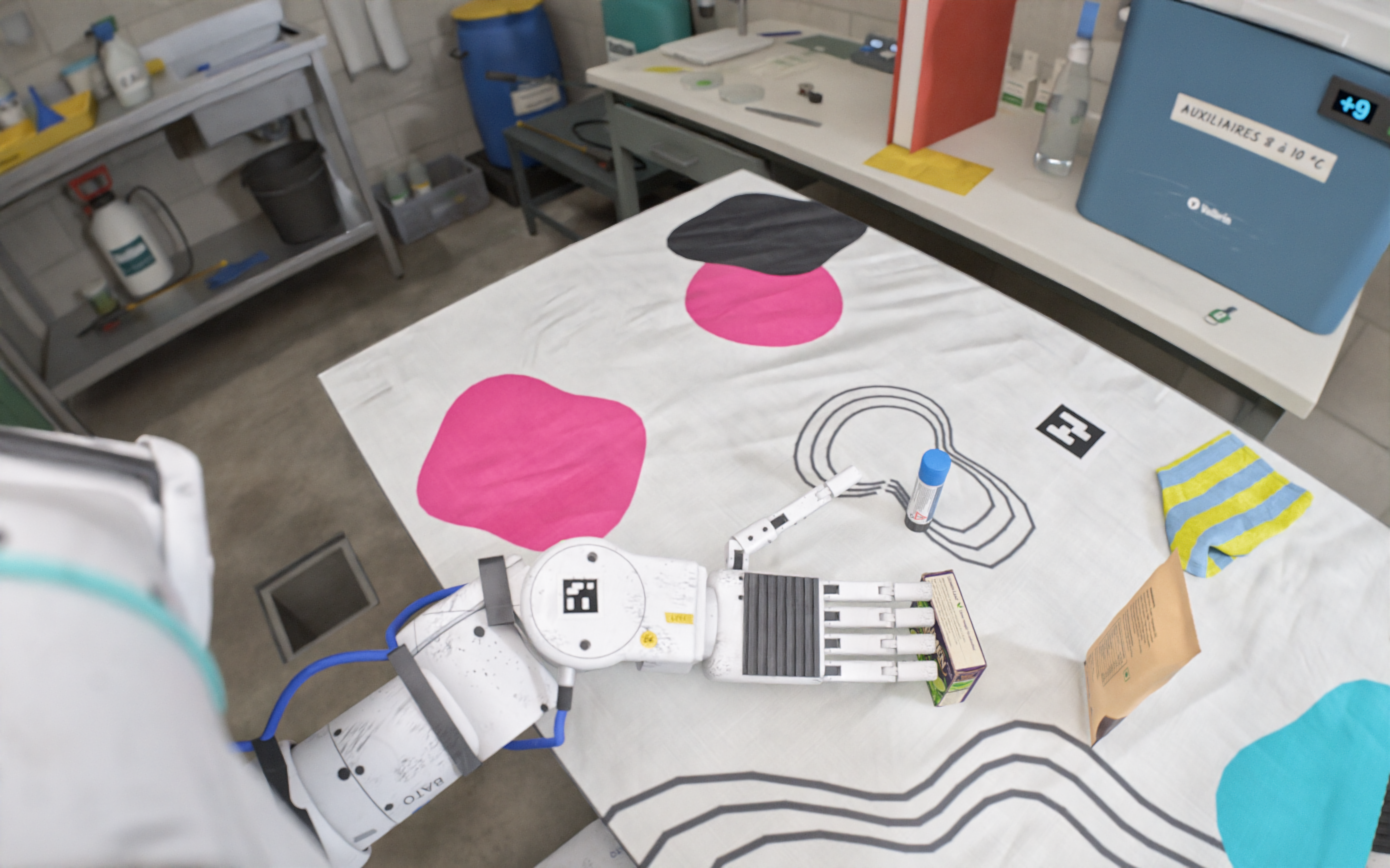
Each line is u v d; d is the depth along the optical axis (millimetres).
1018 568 593
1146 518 616
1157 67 694
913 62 949
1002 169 1001
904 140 1045
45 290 1938
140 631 110
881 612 489
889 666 474
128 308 1898
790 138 1104
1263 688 485
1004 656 537
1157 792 444
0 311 1750
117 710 90
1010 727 496
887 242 973
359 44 2217
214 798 97
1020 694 513
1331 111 557
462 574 631
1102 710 445
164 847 78
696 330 856
